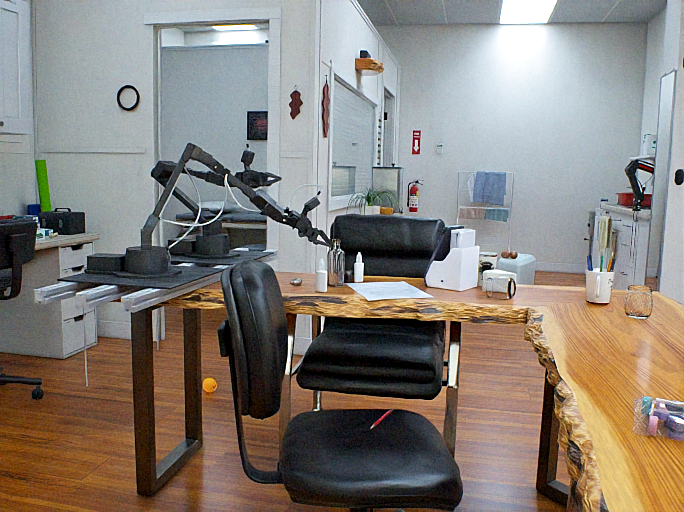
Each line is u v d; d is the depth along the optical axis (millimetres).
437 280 2085
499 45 7486
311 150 3739
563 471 2402
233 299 1387
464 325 4789
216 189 6736
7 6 3293
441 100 7714
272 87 3733
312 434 1631
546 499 2186
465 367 3727
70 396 3074
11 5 3322
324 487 1397
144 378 2081
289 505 2118
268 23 3737
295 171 3783
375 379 2203
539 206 7627
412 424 1708
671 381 1153
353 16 4735
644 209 5529
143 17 3865
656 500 715
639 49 7157
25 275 3648
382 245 2635
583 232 7555
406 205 7972
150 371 2098
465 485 2284
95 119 4023
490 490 2249
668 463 811
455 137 7736
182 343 4099
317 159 3868
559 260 7658
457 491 1440
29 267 3635
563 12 6840
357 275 2155
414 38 7687
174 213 6876
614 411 999
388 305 1871
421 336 2469
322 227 4096
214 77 6582
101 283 1791
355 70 4919
